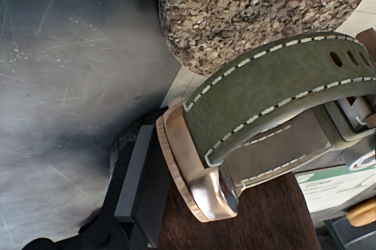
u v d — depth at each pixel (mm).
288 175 232
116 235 103
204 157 102
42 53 175
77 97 210
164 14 163
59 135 235
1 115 201
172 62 212
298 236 210
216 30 179
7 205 291
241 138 90
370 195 817
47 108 209
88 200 334
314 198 636
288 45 91
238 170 149
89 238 104
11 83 184
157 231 125
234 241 196
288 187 223
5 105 196
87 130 241
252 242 197
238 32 186
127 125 251
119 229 104
